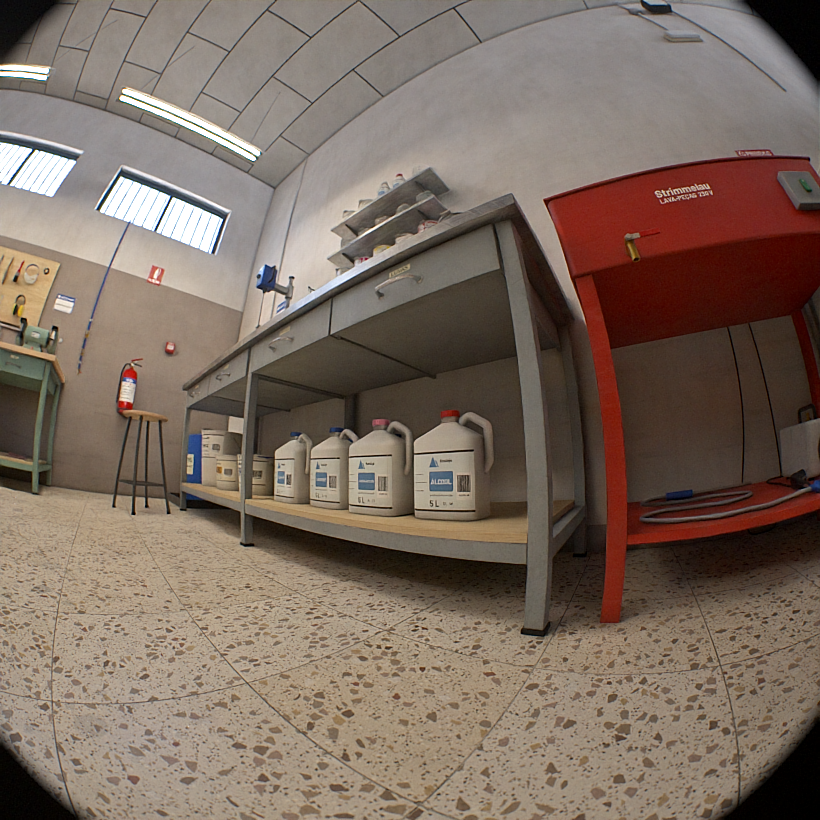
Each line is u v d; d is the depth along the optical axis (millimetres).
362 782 155
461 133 1685
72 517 908
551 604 585
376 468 899
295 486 1151
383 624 562
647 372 928
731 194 337
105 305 2036
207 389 1681
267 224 3493
